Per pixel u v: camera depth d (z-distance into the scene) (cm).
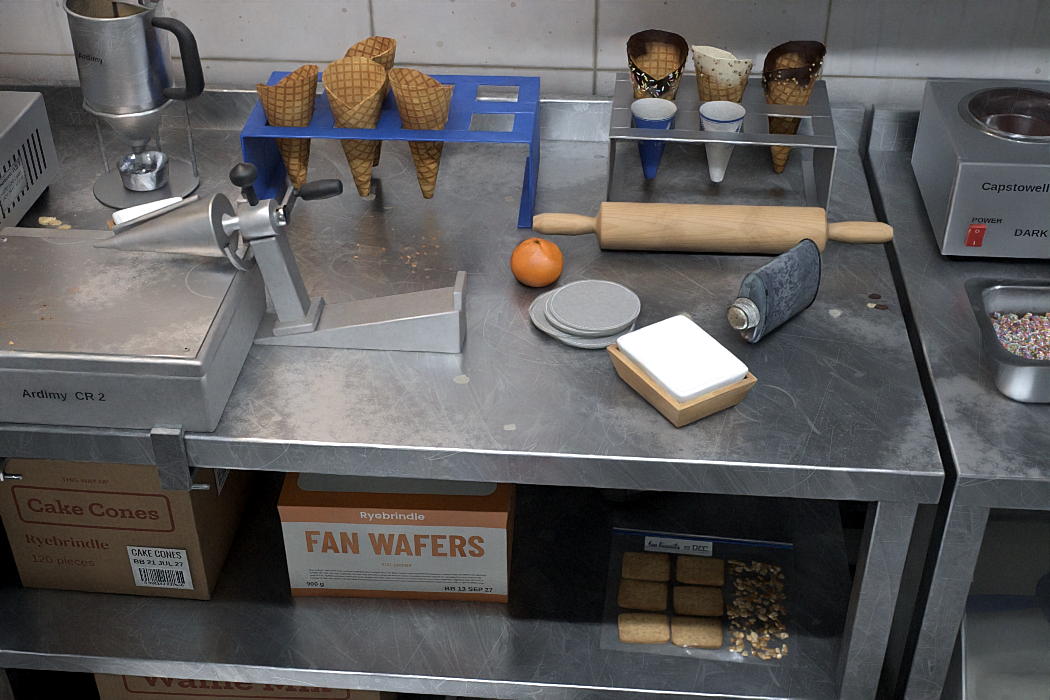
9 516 159.1
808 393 136.5
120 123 164.0
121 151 181.5
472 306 150.0
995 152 150.3
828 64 177.1
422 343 142.2
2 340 129.2
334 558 160.5
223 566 169.0
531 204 161.9
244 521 175.7
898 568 137.6
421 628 160.2
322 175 175.5
